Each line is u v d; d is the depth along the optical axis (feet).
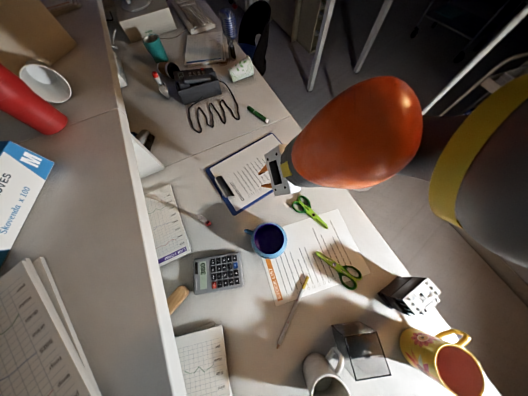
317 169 0.736
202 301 1.557
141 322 0.811
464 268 3.836
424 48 6.750
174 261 1.702
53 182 1.142
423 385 1.269
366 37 7.229
